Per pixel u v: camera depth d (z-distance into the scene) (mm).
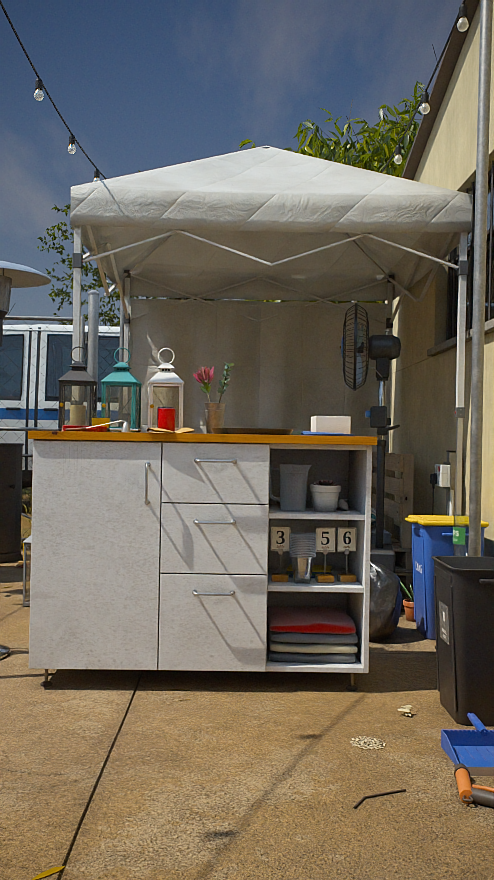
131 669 2974
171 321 6201
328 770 2297
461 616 2669
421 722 2706
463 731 2488
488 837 1933
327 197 4220
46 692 2954
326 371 6260
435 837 1926
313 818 2006
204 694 2956
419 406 5531
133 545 2974
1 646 3474
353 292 6252
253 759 2365
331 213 4220
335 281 6252
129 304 6217
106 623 2973
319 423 3242
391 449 6472
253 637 2978
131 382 3296
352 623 3092
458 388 4242
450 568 2681
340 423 3247
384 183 4471
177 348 6209
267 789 2166
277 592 3450
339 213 4222
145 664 2974
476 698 2677
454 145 4784
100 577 2972
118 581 2973
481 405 3144
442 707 2865
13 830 1925
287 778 2238
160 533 2995
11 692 2950
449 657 2755
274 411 6202
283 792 2149
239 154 5028
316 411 6270
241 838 1900
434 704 2895
